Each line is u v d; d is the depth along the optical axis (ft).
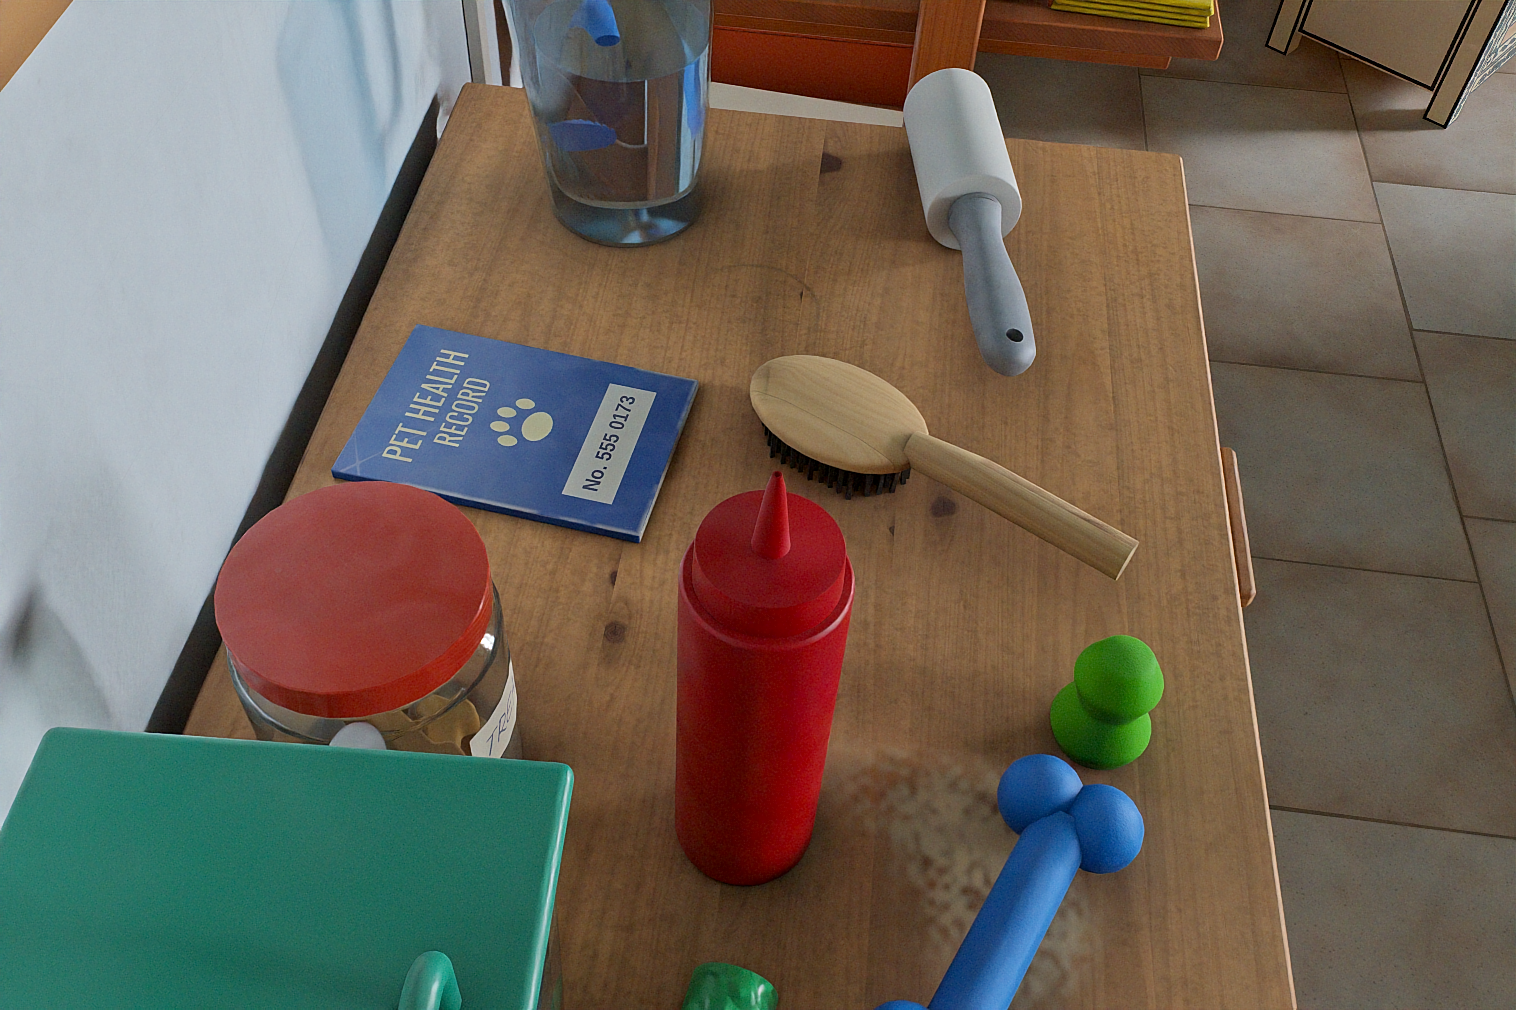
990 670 2.037
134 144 1.729
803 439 2.176
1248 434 5.944
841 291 2.552
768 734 1.525
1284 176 7.104
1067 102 7.448
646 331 2.464
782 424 2.194
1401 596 5.422
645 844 1.842
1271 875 1.850
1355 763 4.943
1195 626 2.103
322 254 2.386
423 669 1.514
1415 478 5.818
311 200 2.311
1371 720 5.059
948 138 2.591
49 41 1.529
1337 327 6.396
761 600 1.379
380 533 1.626
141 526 1.856
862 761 1.933
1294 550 5.548
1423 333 6.389
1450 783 4.908
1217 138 7.291
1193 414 2.386
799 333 2.476
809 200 2.716
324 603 1.561
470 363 2.368
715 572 1.398
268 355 2.206
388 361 2.391
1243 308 6.454
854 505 2.227
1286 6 7.649
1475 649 5.276
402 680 1.505
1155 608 2.121
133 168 1.733
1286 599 5.391
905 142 2.848
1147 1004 1.734
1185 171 7.102
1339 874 4.671
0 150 1.463
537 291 2.519
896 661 2.041
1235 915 1.812
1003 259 2.452
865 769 1.925
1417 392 6.144
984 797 1.905
